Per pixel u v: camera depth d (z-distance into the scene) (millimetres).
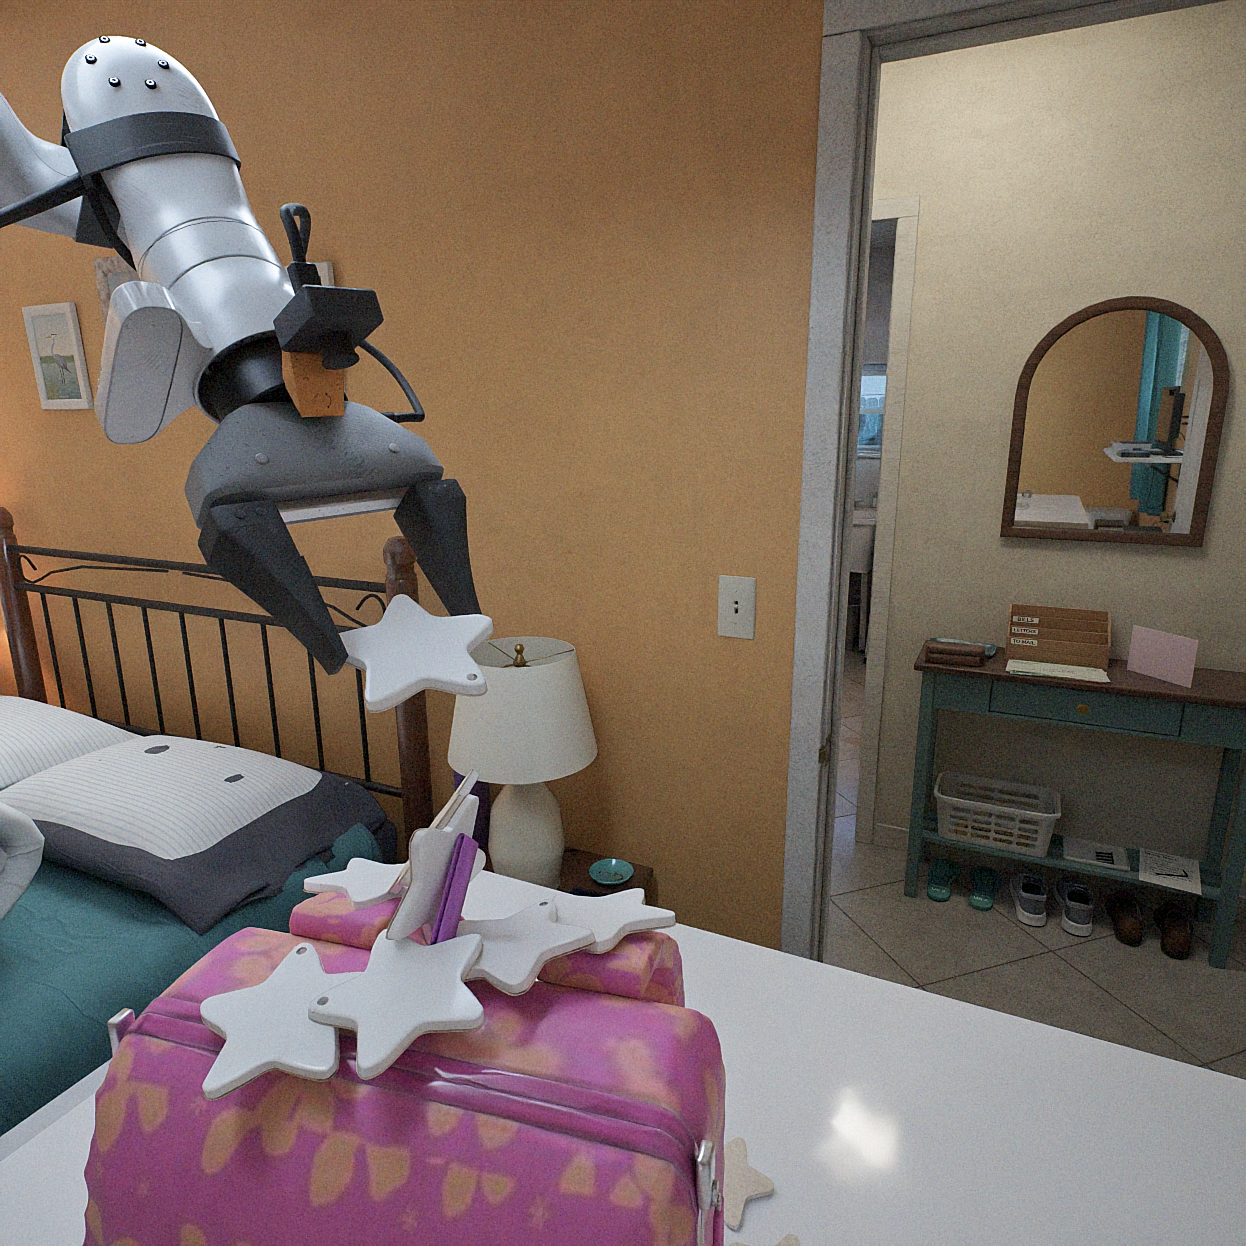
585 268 1496
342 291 370
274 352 407
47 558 2407
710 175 1365
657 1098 332
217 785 1653
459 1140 331
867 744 2914
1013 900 2641
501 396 1631
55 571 2270
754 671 1529
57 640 2479
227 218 430
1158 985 2258
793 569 1453
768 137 1314
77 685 2486
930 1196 663
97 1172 363
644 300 1461
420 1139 334
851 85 1236
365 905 443
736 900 1656
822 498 1390
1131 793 2595
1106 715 2306
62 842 1550
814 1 1245
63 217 461
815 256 1310
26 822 1349
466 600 418
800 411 1387
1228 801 2427
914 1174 681
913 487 2670
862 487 5653
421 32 1531
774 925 1631
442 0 1500
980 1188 669
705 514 1501
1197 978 2285
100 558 2160
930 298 2528
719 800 1622
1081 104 2265
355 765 2045
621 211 1443
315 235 1738
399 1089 346
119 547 2253
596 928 414
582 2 1393
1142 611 2471
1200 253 2226
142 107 427
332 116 1655
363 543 1872
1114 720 2300
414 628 396
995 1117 735
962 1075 782
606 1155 320
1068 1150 703
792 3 1258
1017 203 2378
